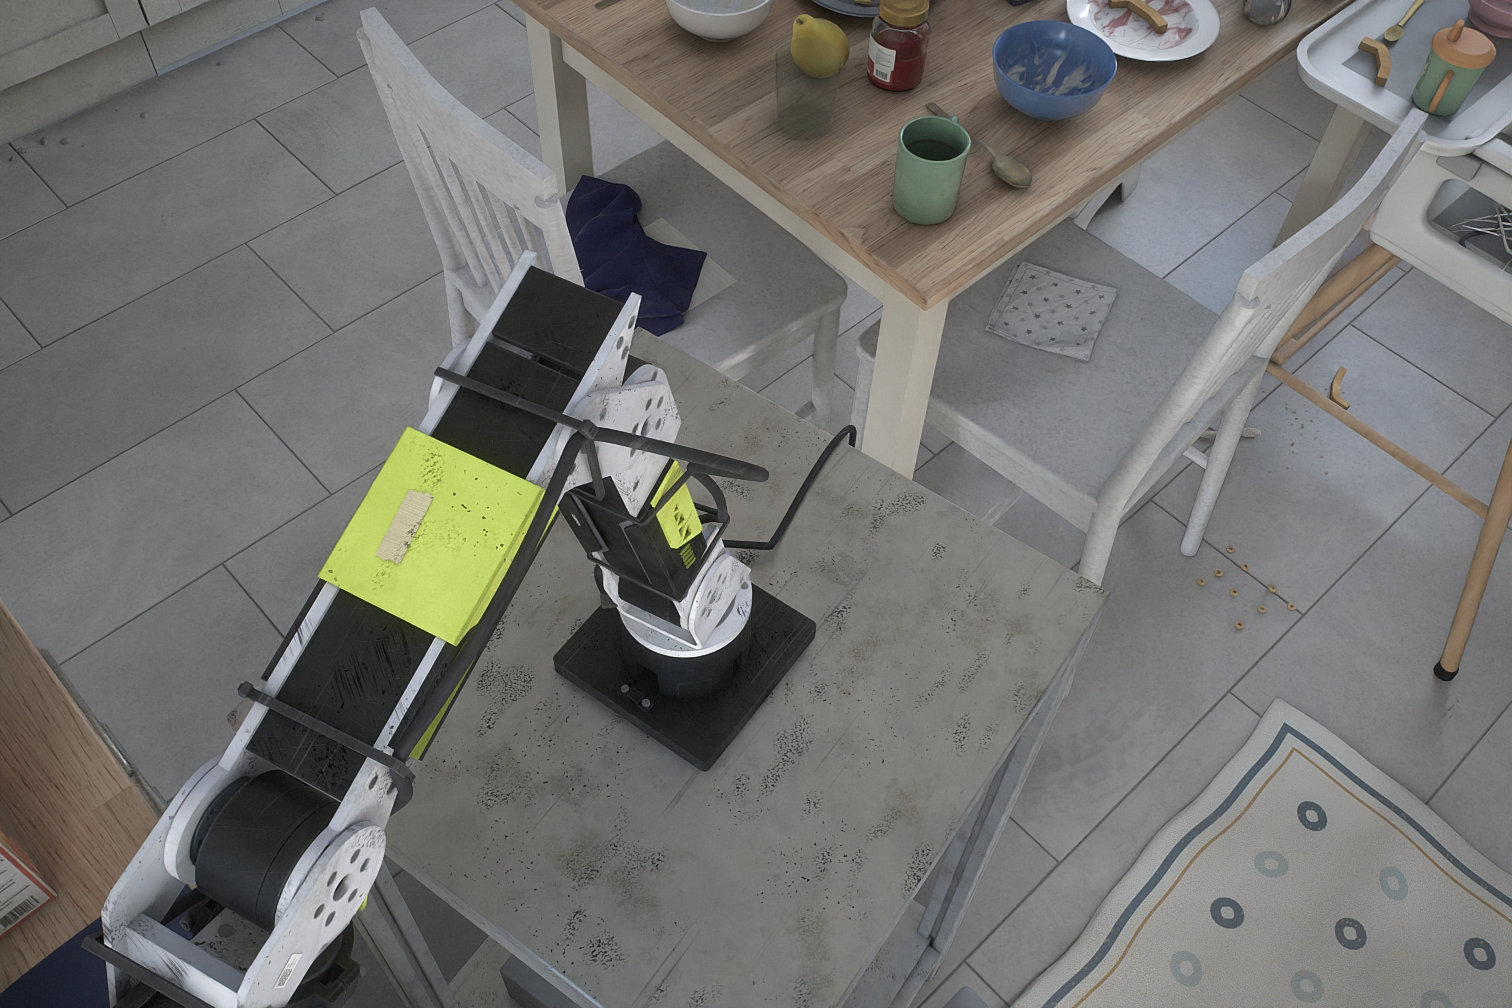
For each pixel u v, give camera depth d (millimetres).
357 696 555
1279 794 1970
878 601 1057
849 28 1779
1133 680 2084
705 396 1172
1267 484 2311
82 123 2755
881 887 924
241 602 2117
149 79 2841
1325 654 2121
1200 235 2662
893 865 934
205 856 533
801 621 1027
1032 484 1791
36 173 2667
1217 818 1946
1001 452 1779
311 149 2730
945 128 1537
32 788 981
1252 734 2024
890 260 1532
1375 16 1866
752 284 1914
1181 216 2691
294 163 2704
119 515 2204
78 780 985
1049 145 1655
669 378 1182
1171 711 2055
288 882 524
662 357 1196
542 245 1947
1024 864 1908
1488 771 2012
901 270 1523
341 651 562
